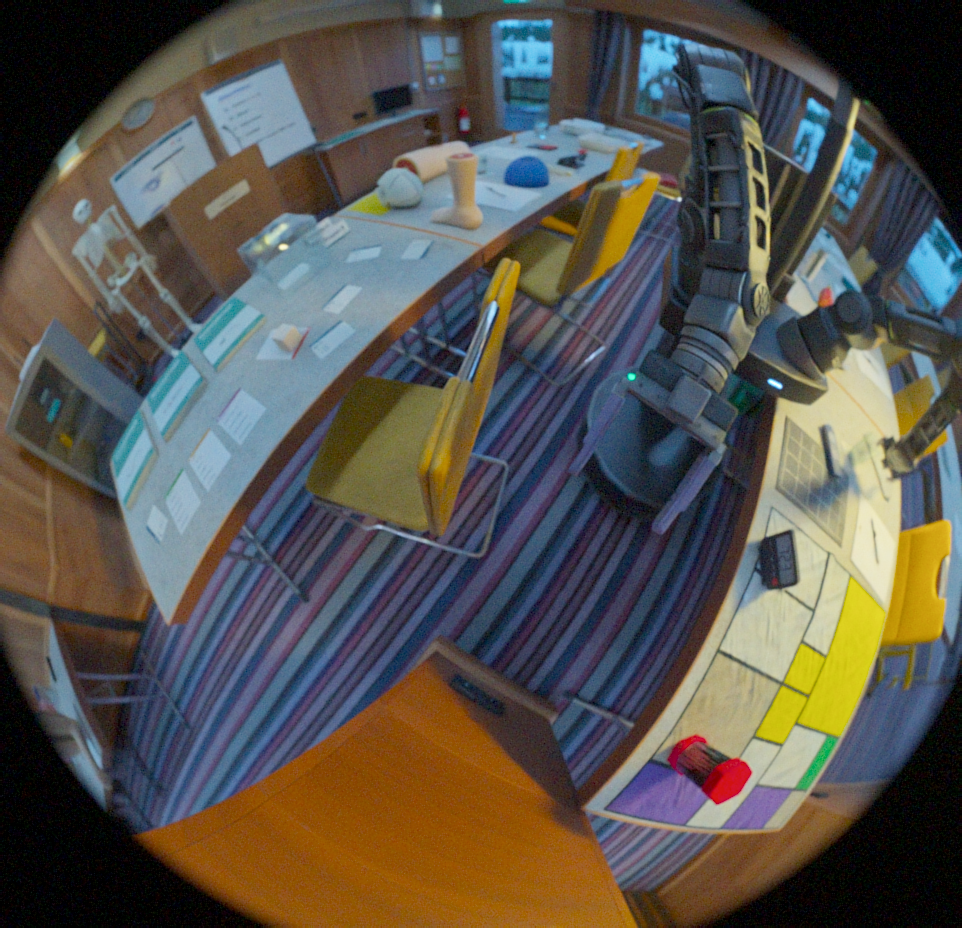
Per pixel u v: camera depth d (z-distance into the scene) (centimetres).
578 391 148.5
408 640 110.5
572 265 88.8
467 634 111.0
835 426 56.6
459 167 66.7
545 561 120.5
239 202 116.3
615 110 202.4
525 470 135.0
